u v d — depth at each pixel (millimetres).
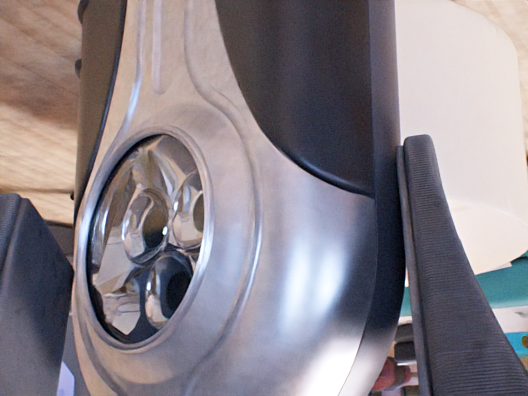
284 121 119
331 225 116
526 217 244
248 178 121
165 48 143
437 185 116
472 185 225
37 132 322
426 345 104
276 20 123
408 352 453
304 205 116
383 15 131
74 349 419
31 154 343
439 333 102
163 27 144
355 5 126
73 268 150
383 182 123
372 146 122
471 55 236
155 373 127
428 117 224
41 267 133
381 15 130
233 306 119
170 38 142
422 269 109
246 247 119
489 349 99
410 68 225
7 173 364
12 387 120
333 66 122
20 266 127
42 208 409
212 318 120
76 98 295
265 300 115
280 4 124
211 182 122
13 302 124
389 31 131
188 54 137
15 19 245
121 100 148
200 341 121
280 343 115
